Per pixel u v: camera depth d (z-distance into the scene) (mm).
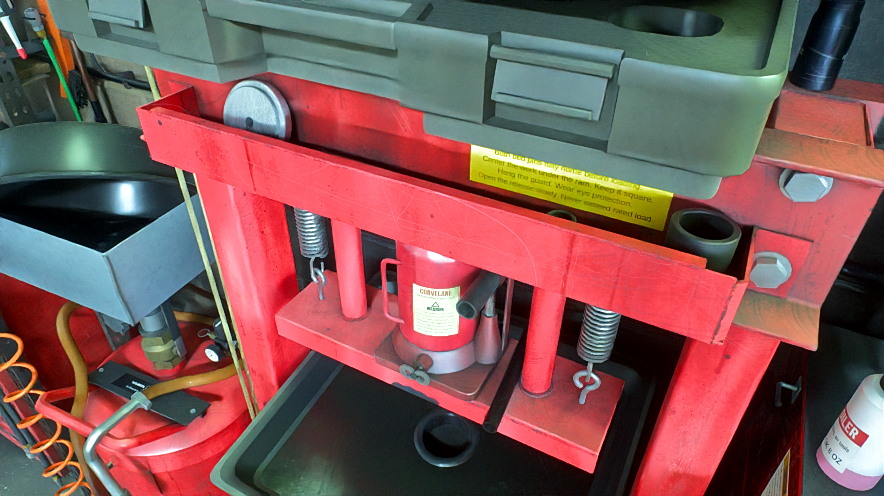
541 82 341
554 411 744
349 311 868
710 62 318
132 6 478
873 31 653
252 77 659
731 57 325
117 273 926
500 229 488
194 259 1076
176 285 1051
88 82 1370
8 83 1289
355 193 550
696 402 601
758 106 300
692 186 343
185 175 1036
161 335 1224
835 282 820
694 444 632
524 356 753
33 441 1590
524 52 334
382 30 378
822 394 718
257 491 893
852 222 434
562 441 713
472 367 782
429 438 1027
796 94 497
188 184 1013
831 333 805
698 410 605
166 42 483
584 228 456
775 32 352
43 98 1600
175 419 1173
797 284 478
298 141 677
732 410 584
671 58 324
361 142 630
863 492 612
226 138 601
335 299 917
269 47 490
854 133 436
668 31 422
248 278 899
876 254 773
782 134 425
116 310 979
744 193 461
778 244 466
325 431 1013
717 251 437
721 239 468
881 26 647
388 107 588
